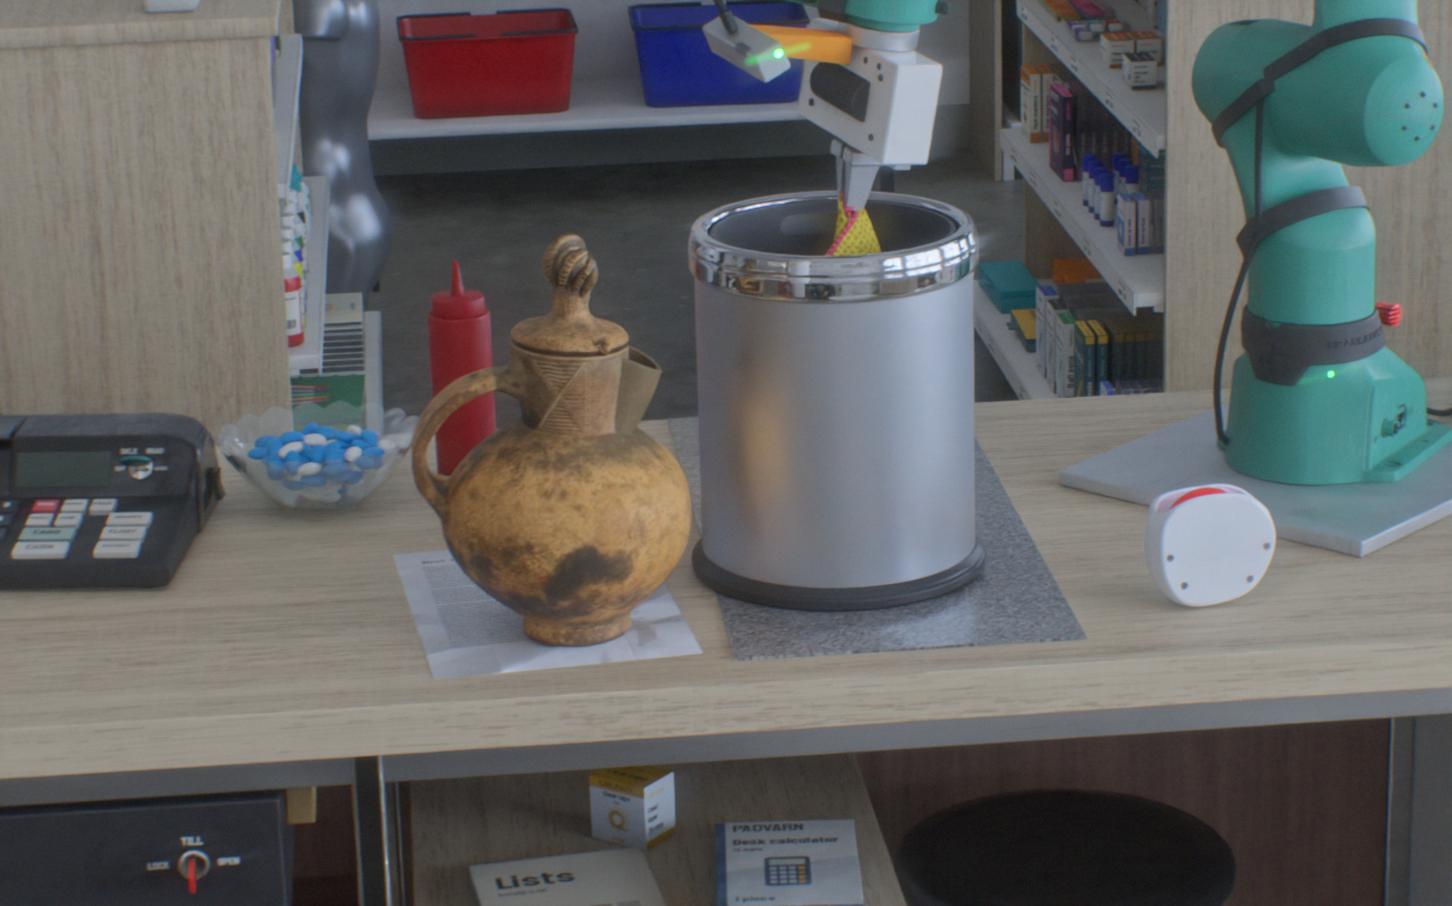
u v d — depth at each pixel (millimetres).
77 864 2664
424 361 6962
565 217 8079
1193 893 3076
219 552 2989
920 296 2763
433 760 2675
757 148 8617
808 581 2812
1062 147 6433
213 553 2987
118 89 5401
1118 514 3029
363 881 2694
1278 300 3029
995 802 3265
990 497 3074
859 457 2780
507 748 2679
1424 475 3067
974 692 2692
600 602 2702
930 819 3240
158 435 3026
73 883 2668
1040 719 2720
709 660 2718
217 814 2664
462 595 2871
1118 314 6152
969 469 2863
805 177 8406
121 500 3001
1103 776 3446
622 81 8449
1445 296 5732
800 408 2771
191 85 5411
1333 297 3017
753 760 3246
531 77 8074
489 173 8526
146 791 2657
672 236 7884
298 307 5604
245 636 2793
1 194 5427
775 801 3154
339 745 2648
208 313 5516
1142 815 3228
